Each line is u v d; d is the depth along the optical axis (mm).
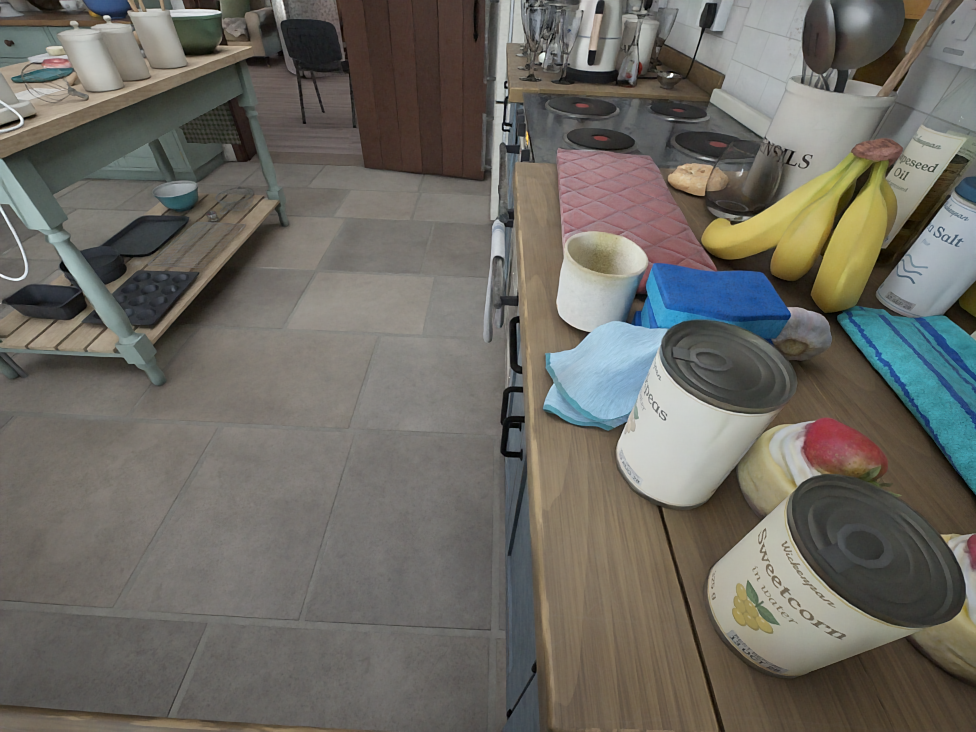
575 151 789
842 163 426
